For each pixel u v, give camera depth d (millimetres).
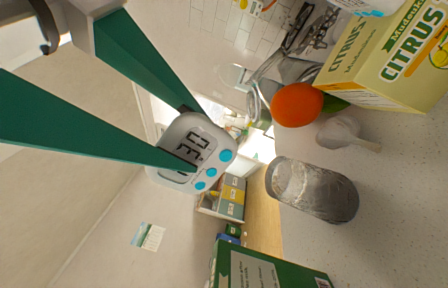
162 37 1141
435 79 130
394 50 124
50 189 1131
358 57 138
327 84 169
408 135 149
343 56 159
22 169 902
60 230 1385
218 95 1425
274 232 1439
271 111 278
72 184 1319
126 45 69
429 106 138
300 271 163
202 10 939
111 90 1350
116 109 1508
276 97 260
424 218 120
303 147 304
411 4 113
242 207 2299
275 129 477
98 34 64
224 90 1379
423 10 114
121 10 69
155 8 1002
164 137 84
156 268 1822
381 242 139
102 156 55
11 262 1050
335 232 182
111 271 1692
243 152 3775
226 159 101
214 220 2393
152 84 85
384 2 108
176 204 2375
